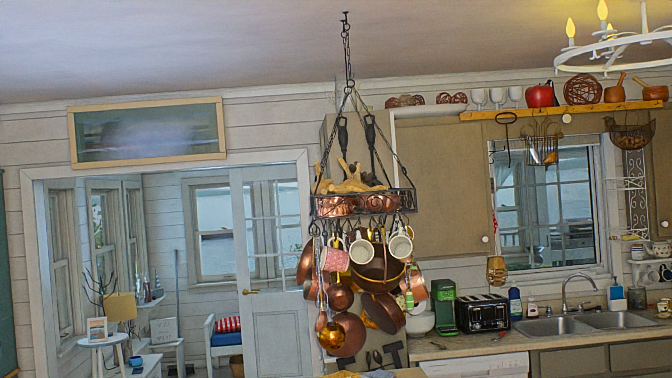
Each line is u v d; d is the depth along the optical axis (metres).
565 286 3.990
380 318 2.583
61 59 2.823
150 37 2.568
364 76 3.912
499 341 3.511
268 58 3.162
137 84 3.590
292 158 3.975
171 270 6.807
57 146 3.907
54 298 4.089
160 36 2.565
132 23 2.342
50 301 4.014
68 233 4.594
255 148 3.980
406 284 2.325
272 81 3.842
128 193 6.560
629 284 4.121
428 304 4.042
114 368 4.845
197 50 2.867
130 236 6.546
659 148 3.805
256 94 3.970
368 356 3.411
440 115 3.810
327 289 2.333
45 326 3.903
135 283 6.583
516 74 4.068
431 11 2.498
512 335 3.618
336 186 2.198
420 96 3.932
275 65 3.354
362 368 3.423
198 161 3.940
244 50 2.942
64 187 4.427
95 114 3.880
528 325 3.937
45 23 2.247
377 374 3.036
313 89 3.991
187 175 6.820
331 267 2.213
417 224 3.716
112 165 3.887
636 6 2.636
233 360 6.592
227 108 3.970
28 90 3.499
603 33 2.259
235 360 6.611
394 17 2.550
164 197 6.805
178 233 6.813
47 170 3.885
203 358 6.825
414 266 2.325
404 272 2.418
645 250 4.064
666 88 3.878
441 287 3.692
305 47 2.977
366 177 2.554
